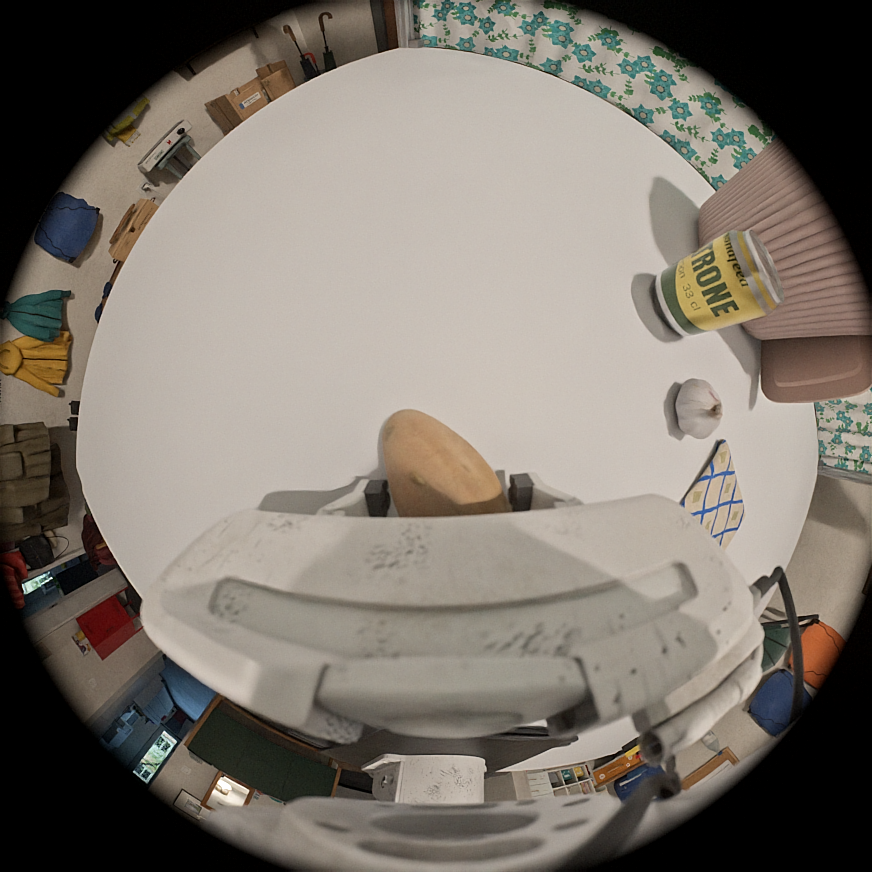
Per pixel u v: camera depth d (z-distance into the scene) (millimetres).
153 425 157
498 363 157
